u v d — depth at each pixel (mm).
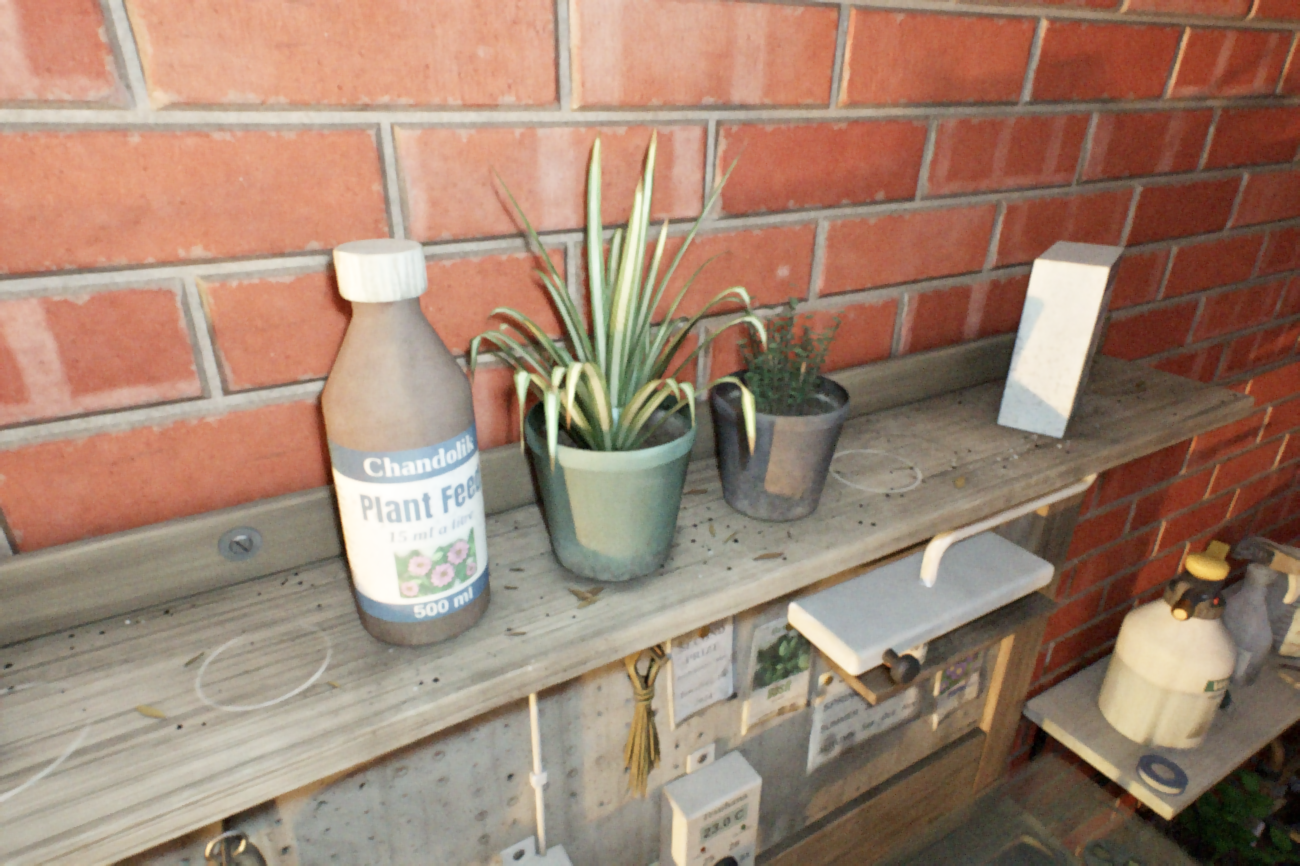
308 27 364
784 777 769
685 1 454
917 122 584
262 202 381
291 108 374
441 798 539
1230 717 1085
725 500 522
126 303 368
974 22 577
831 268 595
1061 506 834
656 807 675
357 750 339
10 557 376
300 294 405
